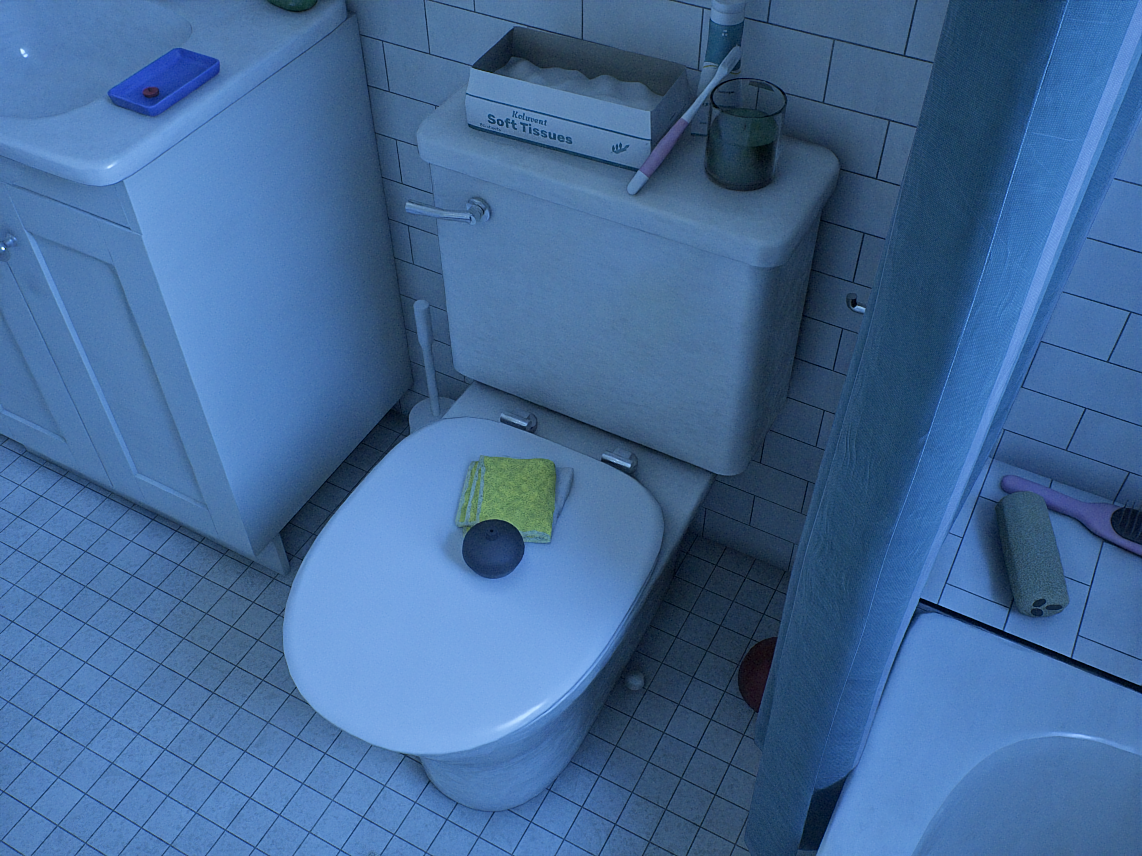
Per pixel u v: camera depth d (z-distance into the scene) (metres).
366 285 1.752
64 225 1.359
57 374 1.649
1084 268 1.233
